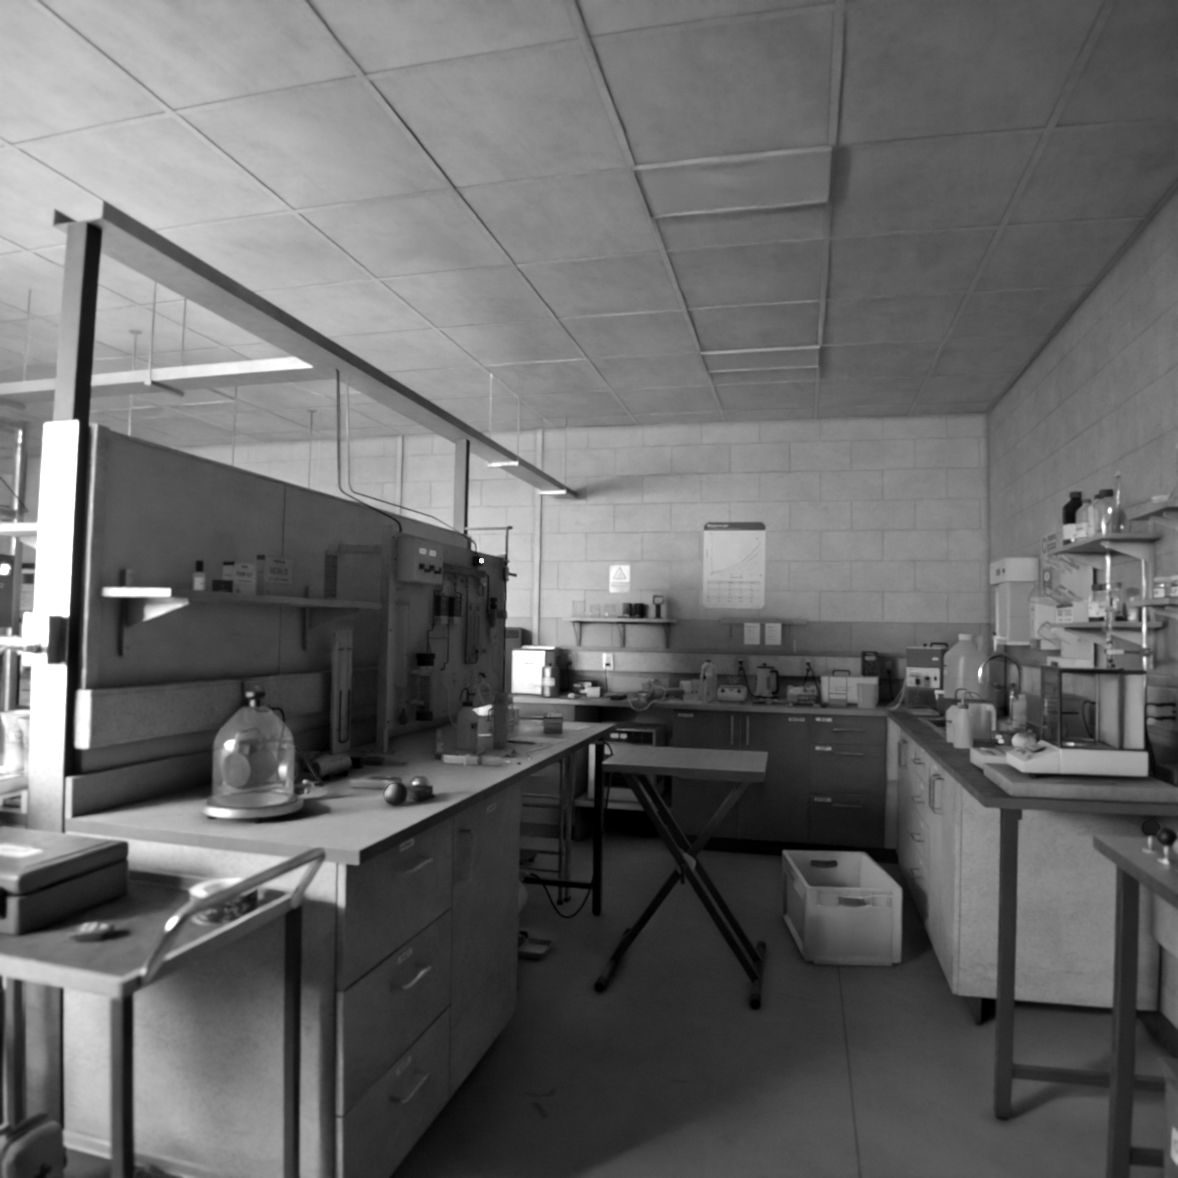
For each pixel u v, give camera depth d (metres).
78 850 1.546
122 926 1.459
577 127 2.404
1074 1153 2.079
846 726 4.906
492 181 2.714
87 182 2.704
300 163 2.607
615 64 2.120
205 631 2.309
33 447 6.985
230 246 3.198
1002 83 2.136
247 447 6.784
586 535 6.051
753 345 4.262
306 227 3.043
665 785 5.825
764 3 1.887
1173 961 2.604
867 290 3.528
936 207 2.806
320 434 6.426
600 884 3.921
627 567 5.963
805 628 5.648
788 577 5.692
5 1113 1.848
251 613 2.508
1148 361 2.867
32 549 7.289
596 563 6.023
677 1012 2.923
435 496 6.353
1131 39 1.936
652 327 4.038
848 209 2.844
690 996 3.055
